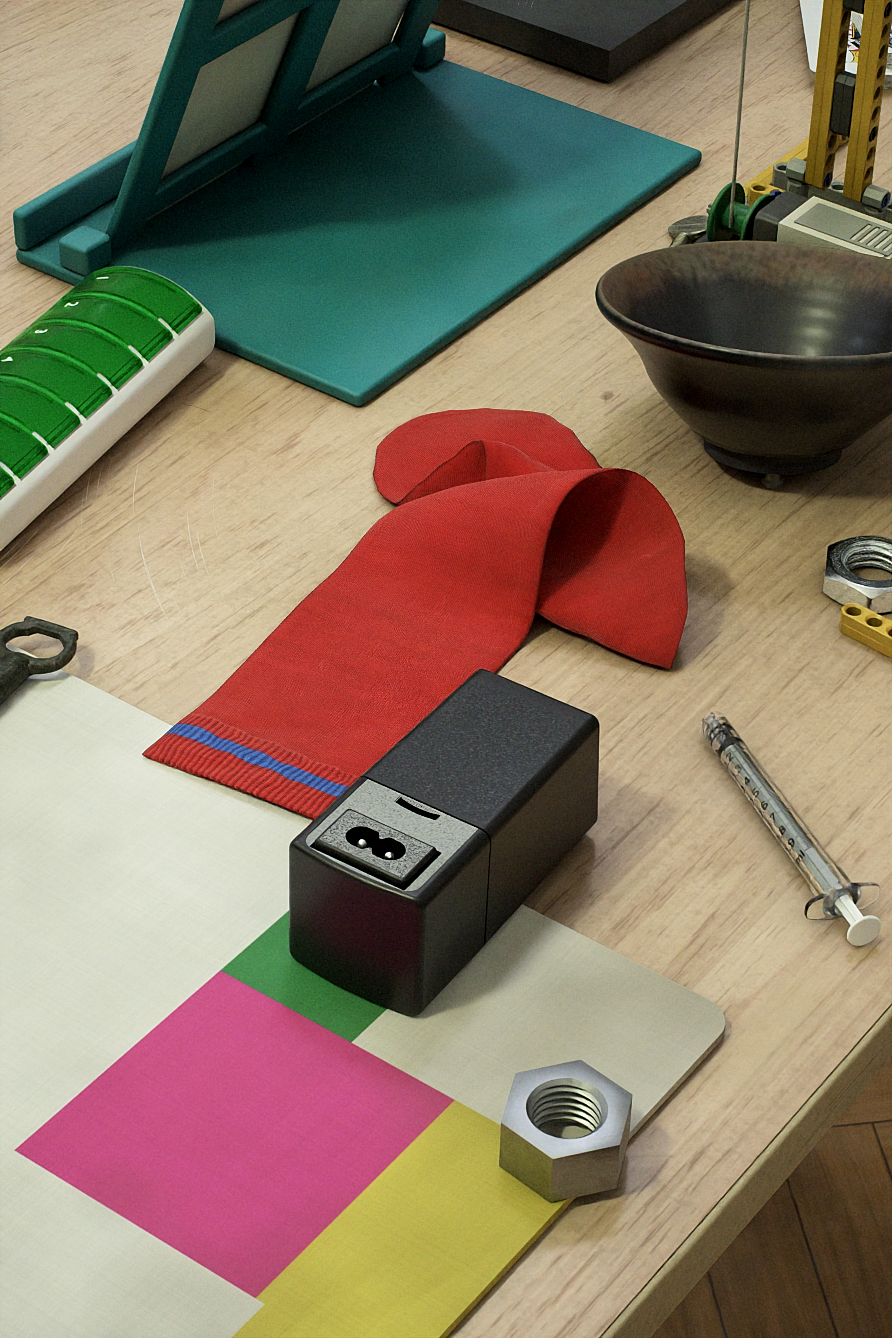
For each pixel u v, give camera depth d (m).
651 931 0.817
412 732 0.810
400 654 0.907
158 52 1.222
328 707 0.887
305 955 0.794
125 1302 0.708
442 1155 0.746
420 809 0.786
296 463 0.991
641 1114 0.758
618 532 0.923
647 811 0.856
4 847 0.834
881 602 0.927
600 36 1.205
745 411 0.942
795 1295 1.632
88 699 0.886
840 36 1.036
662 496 0.913
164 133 1.045
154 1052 0.772
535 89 1.202
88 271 1.068
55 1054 0.771
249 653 0.910
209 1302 0.708
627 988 0.794
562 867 0.836
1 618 0.922
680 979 0.802
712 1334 1.610
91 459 0.974
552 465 0.976
